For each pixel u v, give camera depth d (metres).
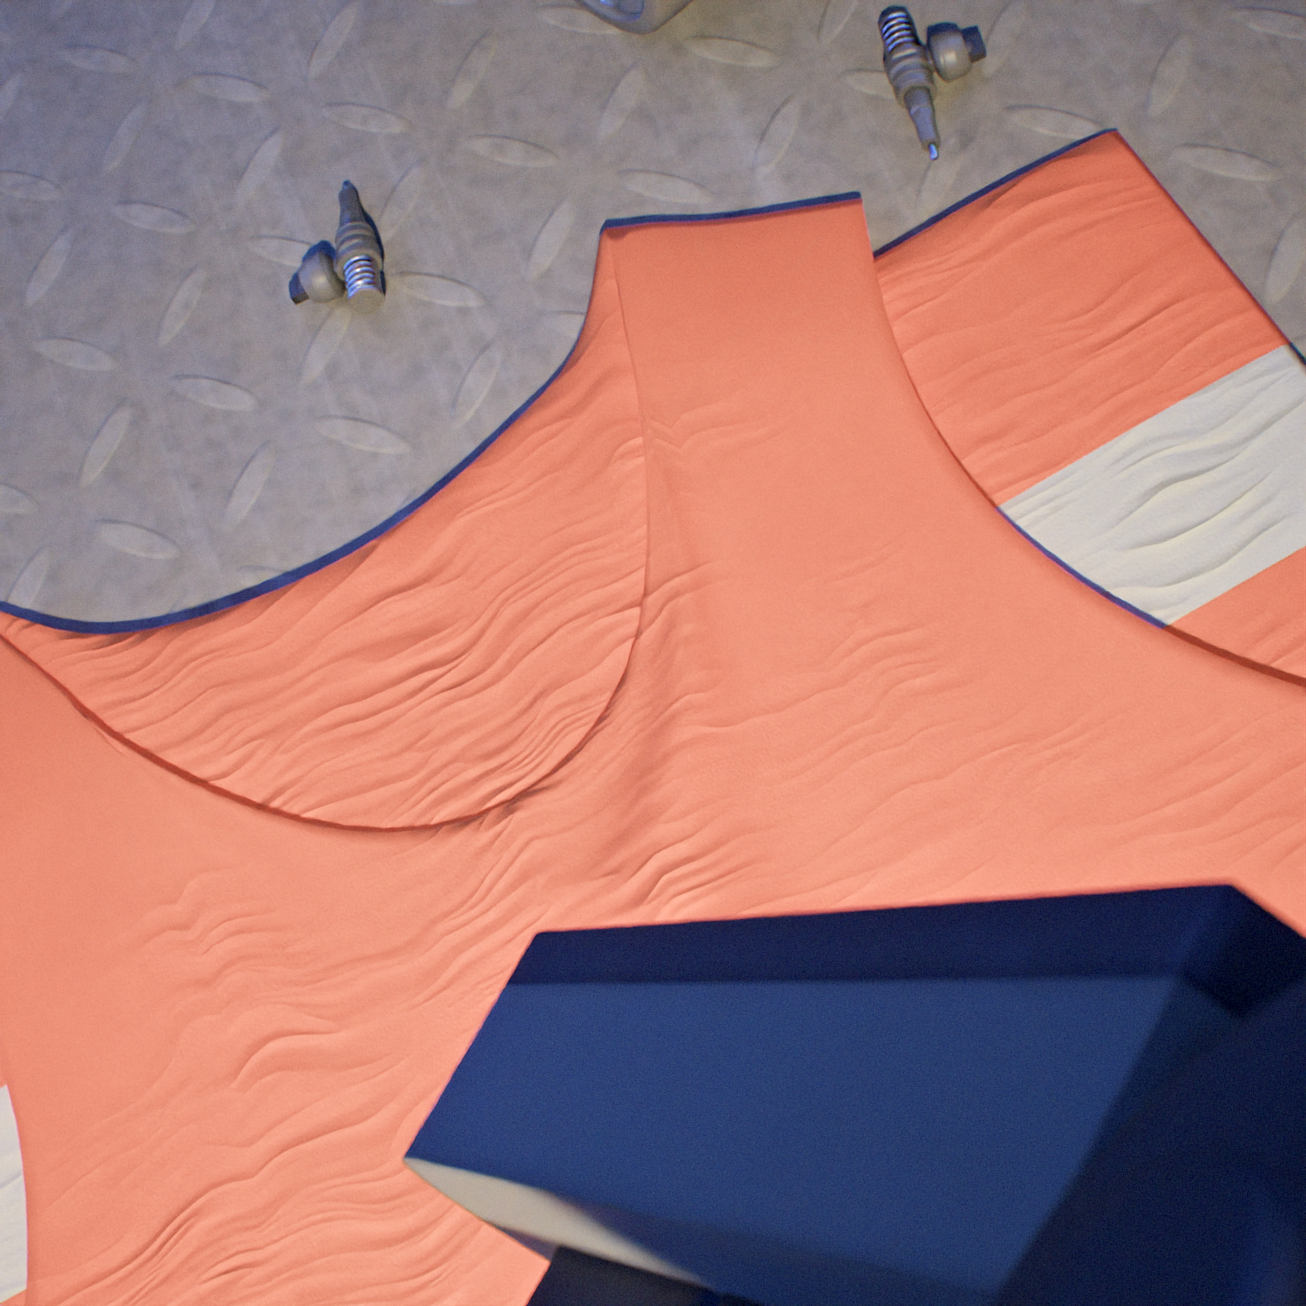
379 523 0.676
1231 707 0.589
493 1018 0.068
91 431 0.710
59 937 0.638
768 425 0.646
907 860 0.593
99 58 0.766
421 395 0.689
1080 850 0.584
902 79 0.679
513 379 0.684
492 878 0.617
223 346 0.711
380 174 0.722
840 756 0.608
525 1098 0.061
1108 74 0.678
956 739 0.602
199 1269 0.594
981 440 0.638
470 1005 0.605
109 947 0.634
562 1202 0.057
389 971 0.614
